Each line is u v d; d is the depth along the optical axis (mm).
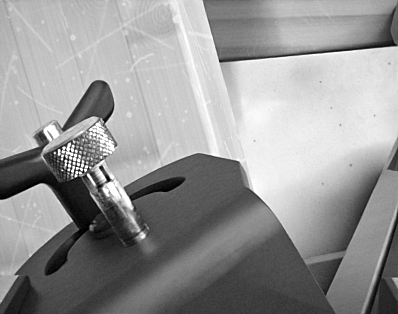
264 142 1310
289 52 815
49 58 339
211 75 341
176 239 164
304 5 803
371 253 689
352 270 660
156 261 161
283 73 1283
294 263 164
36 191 352
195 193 182
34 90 344
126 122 336
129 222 174
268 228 162
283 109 1293
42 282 186
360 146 1273
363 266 663
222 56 833
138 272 161
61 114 342
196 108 327
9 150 351
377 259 670
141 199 202
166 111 330
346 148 1279
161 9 323
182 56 325
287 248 164
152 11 325
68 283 176
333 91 1268
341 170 1287
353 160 1279
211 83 339
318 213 1308
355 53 1250
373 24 789
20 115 347
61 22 335
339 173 1288
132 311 157
